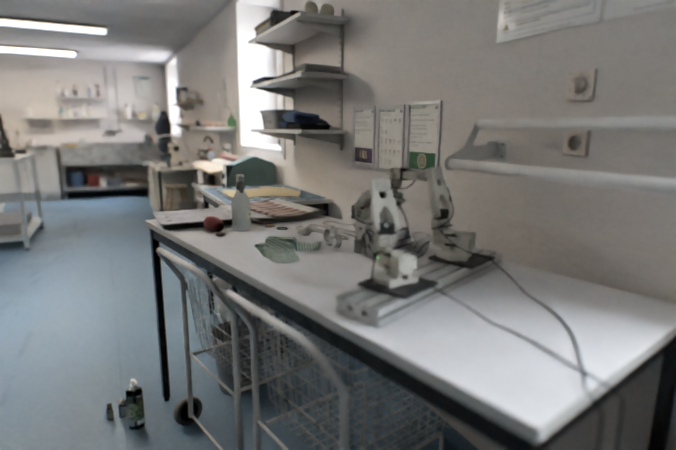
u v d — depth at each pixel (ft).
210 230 5.826
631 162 3.832
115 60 27.109
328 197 9.116
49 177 25.499
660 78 3.581
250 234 5.781
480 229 5.458
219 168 11.563
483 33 5.155
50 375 7.826
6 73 25.311
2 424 6.535
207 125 14.741
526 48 4.662
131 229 18.920
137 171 29.205
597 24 3.989
